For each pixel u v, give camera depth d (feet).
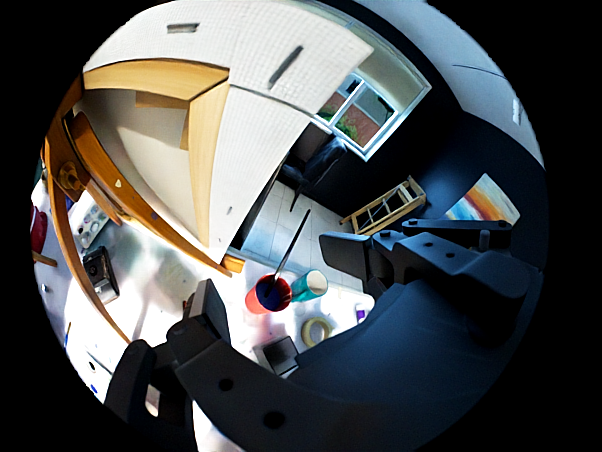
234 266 1.206
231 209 0.257
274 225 5.475
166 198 0.406
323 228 6.847
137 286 0.816
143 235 1.063
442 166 4.134
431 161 4.710
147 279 0.904
